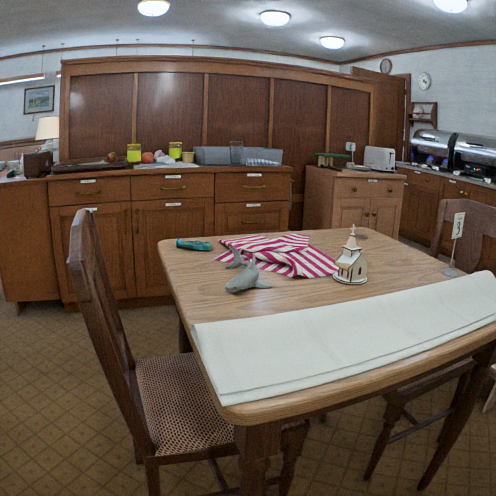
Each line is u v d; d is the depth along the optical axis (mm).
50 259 1989
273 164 2316
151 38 4525
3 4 2222
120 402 606
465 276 816
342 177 2443
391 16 3065
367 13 3119
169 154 2355
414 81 4299
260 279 867
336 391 480
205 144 2511
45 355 1649
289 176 2286
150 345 1865
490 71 3057
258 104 2562
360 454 1155
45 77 4252
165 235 2137
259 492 582
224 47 5196
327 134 2792
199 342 588
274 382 491
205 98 2412
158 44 4859
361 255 838
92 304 539
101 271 862
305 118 2710
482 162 3032
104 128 2260
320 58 5737
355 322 642
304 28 3999
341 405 587
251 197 2243
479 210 1049
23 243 1902
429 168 3807
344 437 1253
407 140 4602
